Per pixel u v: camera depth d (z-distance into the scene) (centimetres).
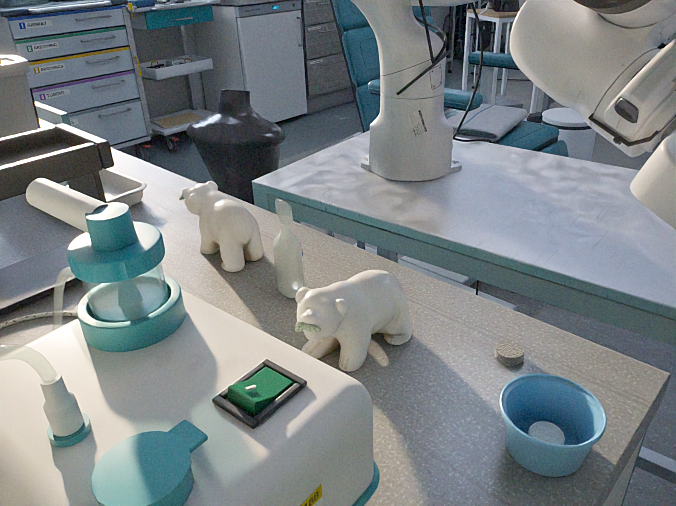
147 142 393.2
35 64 285.6
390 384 41.0
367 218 86.3
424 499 32.4
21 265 56.7
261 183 99.2
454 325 47.0
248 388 26.1
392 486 33.3
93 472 21.7
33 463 23.8
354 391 27.4
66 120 128.7
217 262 57.8
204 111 403.4
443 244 79.2
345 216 89.2
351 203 90.2
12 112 88.8
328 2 409.5
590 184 93.9
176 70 357.3
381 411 38.7
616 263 71.1
